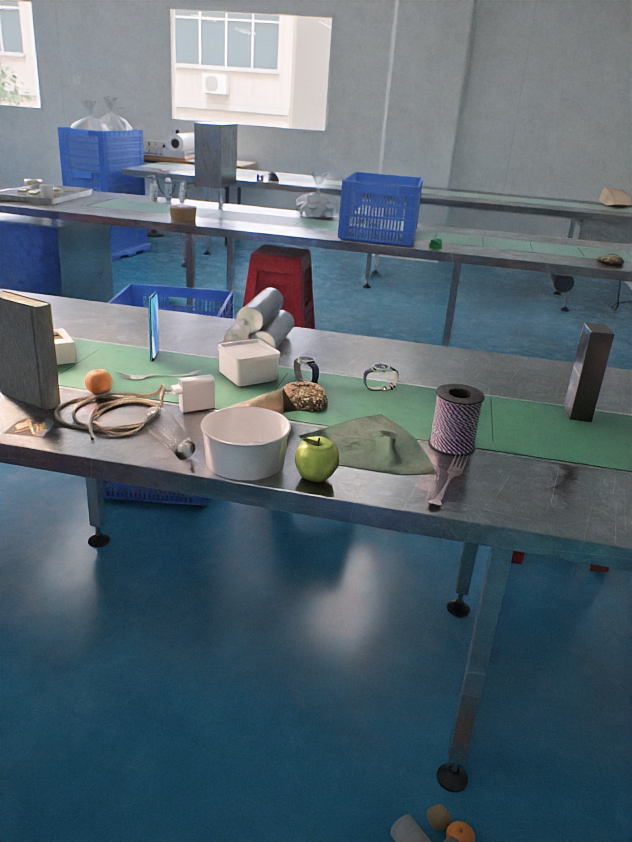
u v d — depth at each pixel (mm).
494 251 3428
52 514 2461
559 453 1421
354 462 1329
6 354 1451
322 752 1639
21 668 1811
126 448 1322
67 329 1929
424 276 6286
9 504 2500
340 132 6794
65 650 1879
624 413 1641
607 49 6066
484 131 6528
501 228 6845
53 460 1300
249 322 1799
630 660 1987
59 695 1740
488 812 1528
